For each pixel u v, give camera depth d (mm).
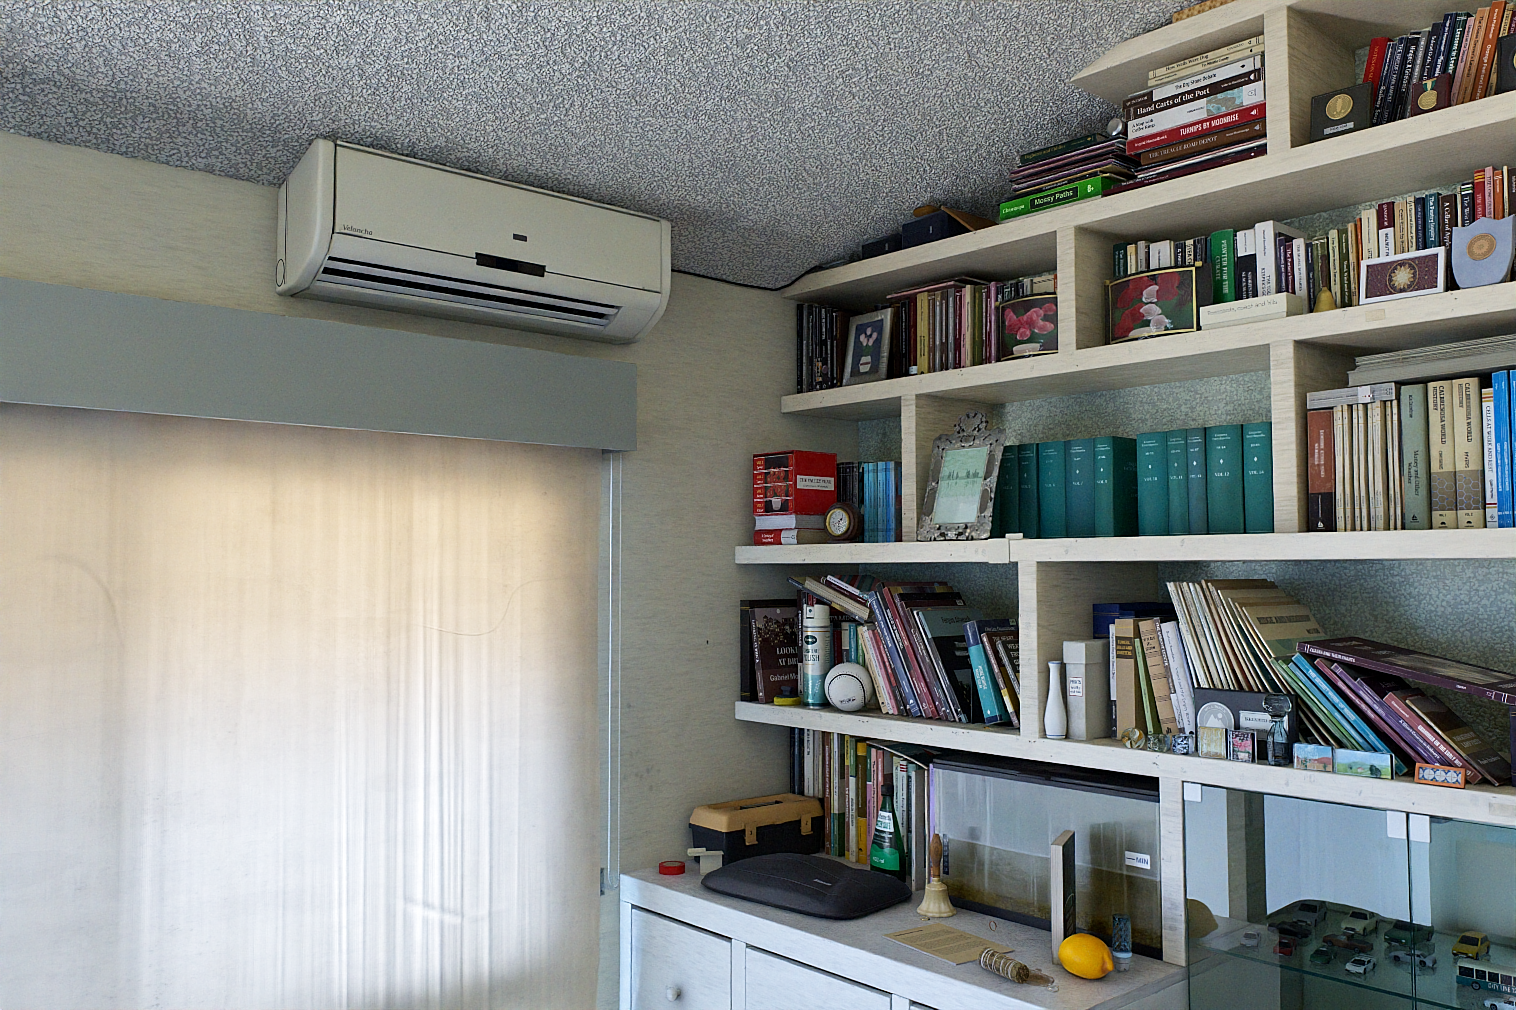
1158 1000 2123
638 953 2800
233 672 2276
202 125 2182
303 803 2354
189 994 2200
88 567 2119
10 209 2096
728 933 2568
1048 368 2637
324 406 2314
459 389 2502
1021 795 2793
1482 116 2017
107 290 2192
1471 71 2127
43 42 1924
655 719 2955
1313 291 2317
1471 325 2108
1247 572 2600
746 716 3087
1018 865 2592
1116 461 2540
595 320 2728
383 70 2147
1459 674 2008
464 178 2441
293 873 2336
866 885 2579
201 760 2231
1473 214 2115
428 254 2384
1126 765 2283
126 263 2215
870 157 2753
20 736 2043
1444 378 2098
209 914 2229
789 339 3306
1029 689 2451
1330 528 2195
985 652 2627
